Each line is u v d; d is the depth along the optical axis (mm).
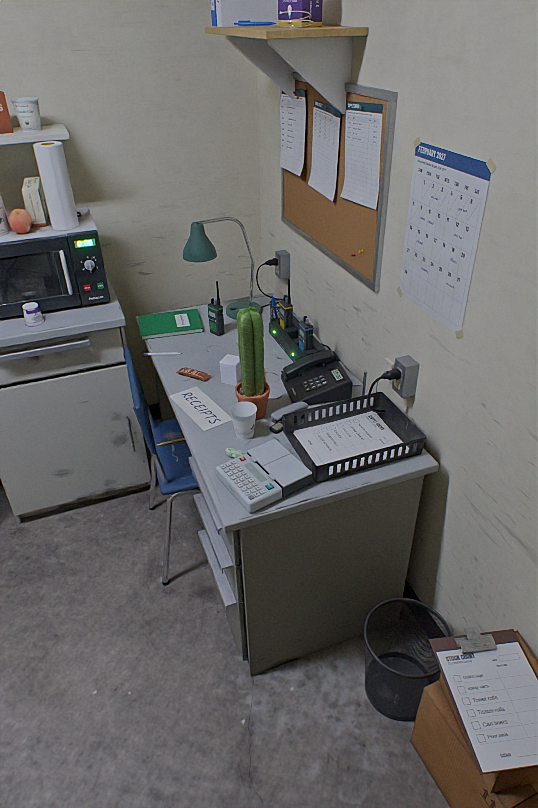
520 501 1400
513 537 1455
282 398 1917
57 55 2109
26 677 1911
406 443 1615
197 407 1880
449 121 1345
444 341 1551
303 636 1887
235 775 1657
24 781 1653
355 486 1560
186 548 2358
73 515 2523
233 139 2489
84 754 1710
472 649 1449
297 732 1752
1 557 2334
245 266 2825
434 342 1596
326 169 1945
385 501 1666
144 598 2161
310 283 2328
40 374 2141
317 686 1870
